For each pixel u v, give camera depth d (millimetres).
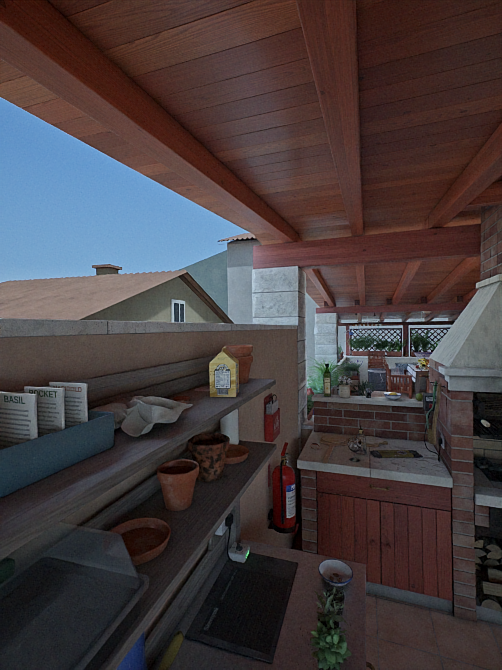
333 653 893
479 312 2324
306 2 643
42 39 744
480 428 2373
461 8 828
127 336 928
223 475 1098
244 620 1102
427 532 2247
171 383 1075
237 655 995
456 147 1606
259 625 1084
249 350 1283
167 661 921
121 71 979
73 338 758
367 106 1222
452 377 2167
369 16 834
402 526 2294
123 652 519
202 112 1213
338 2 647
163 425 741
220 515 865
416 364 9109
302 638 1045
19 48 731
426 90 1146
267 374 2234
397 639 2053
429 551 2246
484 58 1008
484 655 1962
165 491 886
